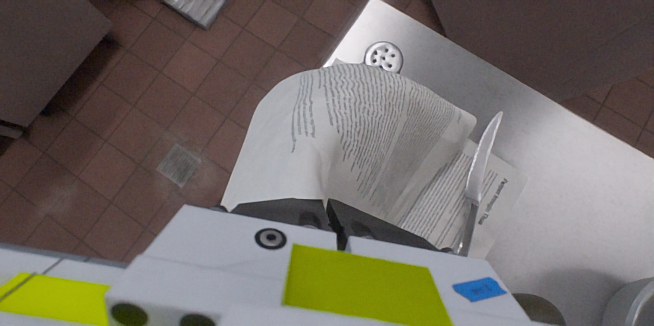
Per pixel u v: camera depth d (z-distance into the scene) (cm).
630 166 35.8
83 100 131.7
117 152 127.8
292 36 135.1
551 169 35.9
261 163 17.3
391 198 28.0
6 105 106.7
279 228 7.6
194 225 6.9
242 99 130.7
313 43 134.5
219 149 127.4
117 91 132.2
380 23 39.3
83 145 128.5
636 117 127.0
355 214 11.8
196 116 129.8
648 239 34.5
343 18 136.2
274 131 19.8
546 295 33.7
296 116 18.5
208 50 134.6
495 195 35.5
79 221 123.4
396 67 28.0
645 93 128.6
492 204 35.3
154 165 126.7
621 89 129.1
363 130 19.6
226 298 5.2
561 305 33.5
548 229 34.8
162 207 123.8
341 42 38.9
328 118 17.6
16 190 125.8
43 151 128.5
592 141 36.4
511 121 37.0
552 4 75.0
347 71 24.5
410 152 27.2
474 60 38.3
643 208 35.1
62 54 113.1
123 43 135.8
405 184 29.4
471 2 102.9
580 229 34.8
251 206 9.5
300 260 5.1
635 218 34.9
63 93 132.4
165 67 133.6
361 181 20.2
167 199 124.5
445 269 7.5
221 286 5.4
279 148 16.4
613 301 30.8
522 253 34.4
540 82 85.8
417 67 38.2
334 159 16.5
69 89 132.6
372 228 9.9
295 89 26.7
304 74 29.9
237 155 126.8
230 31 136.0
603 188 35.5
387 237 9.1
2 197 125.4
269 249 6.7
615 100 128.3
